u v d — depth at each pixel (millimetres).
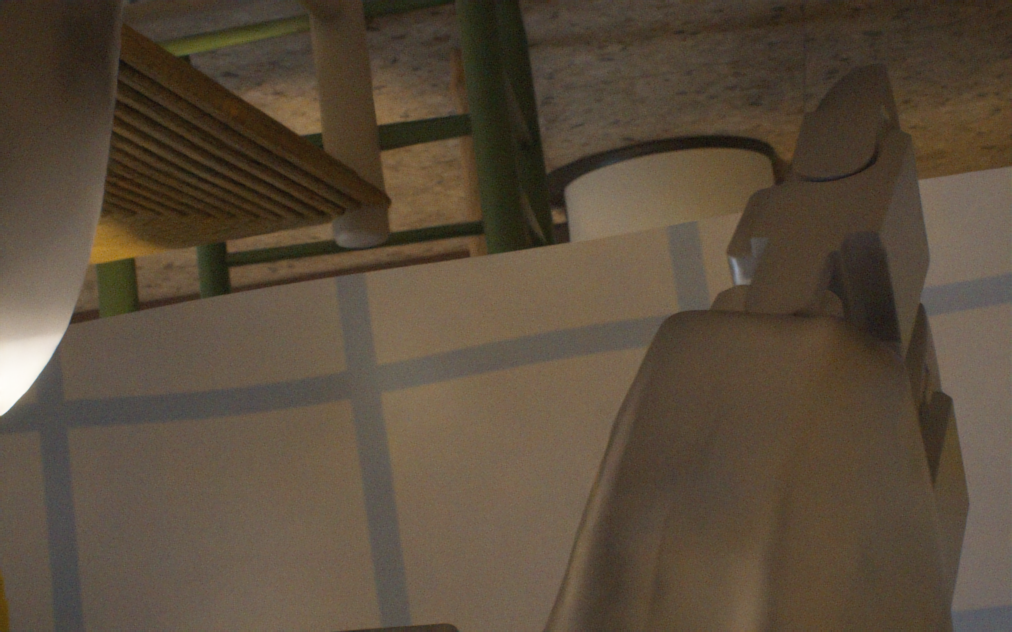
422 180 2659
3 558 515
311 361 500
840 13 2147
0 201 222
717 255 486
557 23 2053
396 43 2051
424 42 2060
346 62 1132
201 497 504
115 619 505
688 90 2378
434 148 2498
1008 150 2943
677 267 489
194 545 503
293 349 502
